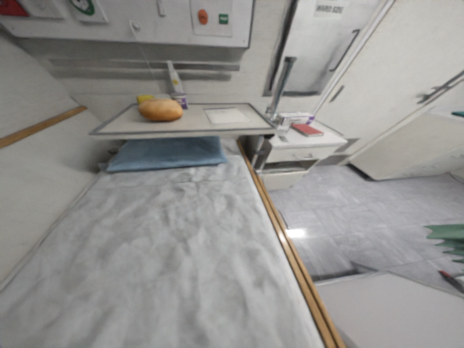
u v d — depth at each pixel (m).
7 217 0.360
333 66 0.605
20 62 0.444
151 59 0.526
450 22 0.539
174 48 0.505
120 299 0.303
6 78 0.407
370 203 1.236
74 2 0.350
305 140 0.642
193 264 0.358
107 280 0.328
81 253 0.370
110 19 0.398
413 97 0.860
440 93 0.859
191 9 0.399
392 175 1.266
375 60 0.632
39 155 0.444
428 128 0.992
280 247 0.411
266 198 0.579
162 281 0.329
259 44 0.526
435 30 0.556
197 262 0.362
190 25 0.429
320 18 0.461
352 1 0.435
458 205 1.248
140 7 0.385
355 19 0.474
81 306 0.293
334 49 0.547
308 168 0.920
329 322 0.303
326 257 0.883
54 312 0.285
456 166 1.263
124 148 0.599
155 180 0.594
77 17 0.380
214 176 0.625
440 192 1.370
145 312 0.289
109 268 0.346
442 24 0.541
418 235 1.016
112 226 0.431
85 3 0.354
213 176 0.625
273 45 0.534
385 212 1.165
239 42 0.481
